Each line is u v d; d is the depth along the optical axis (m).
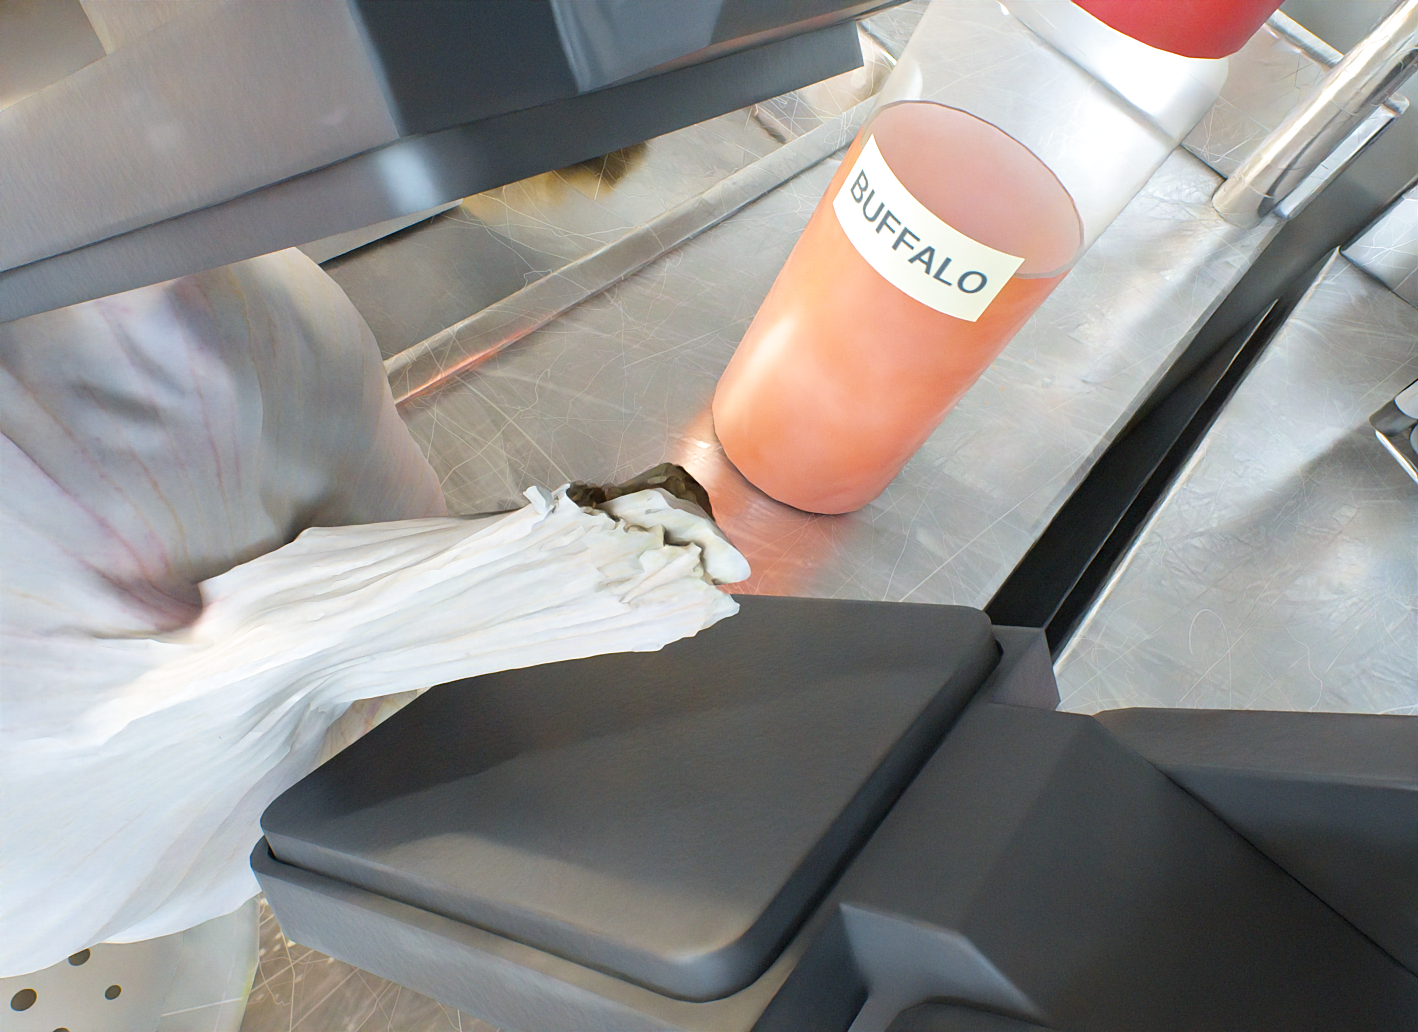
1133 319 0.459
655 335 0.350
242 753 0.063
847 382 0.287
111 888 0.068
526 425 0.310
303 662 0.058
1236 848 0.054
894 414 0.294
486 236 0.432
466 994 0.057
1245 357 0.530
